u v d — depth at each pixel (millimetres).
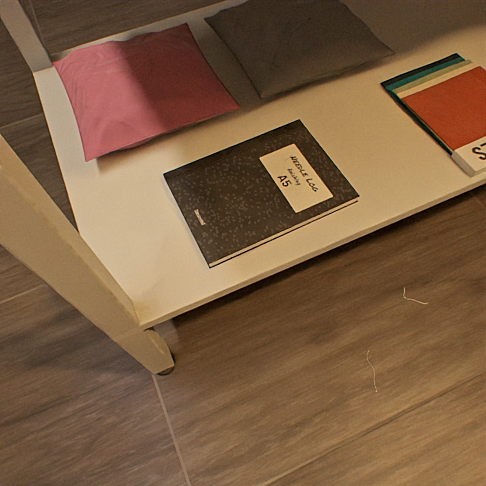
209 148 563
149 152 565
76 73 569
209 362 639
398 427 582
